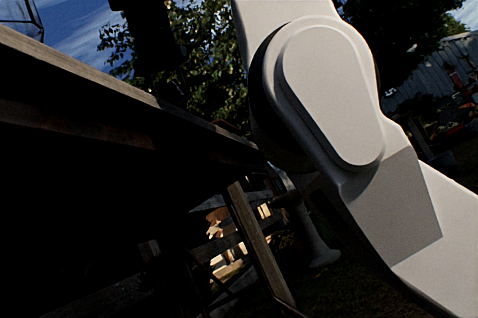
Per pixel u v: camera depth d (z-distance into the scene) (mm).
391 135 297
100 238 1010
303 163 379
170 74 8822
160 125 520
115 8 679
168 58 672
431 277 309
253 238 2079
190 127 591
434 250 313
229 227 12271
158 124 514
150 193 845
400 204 303
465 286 305
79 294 2442
